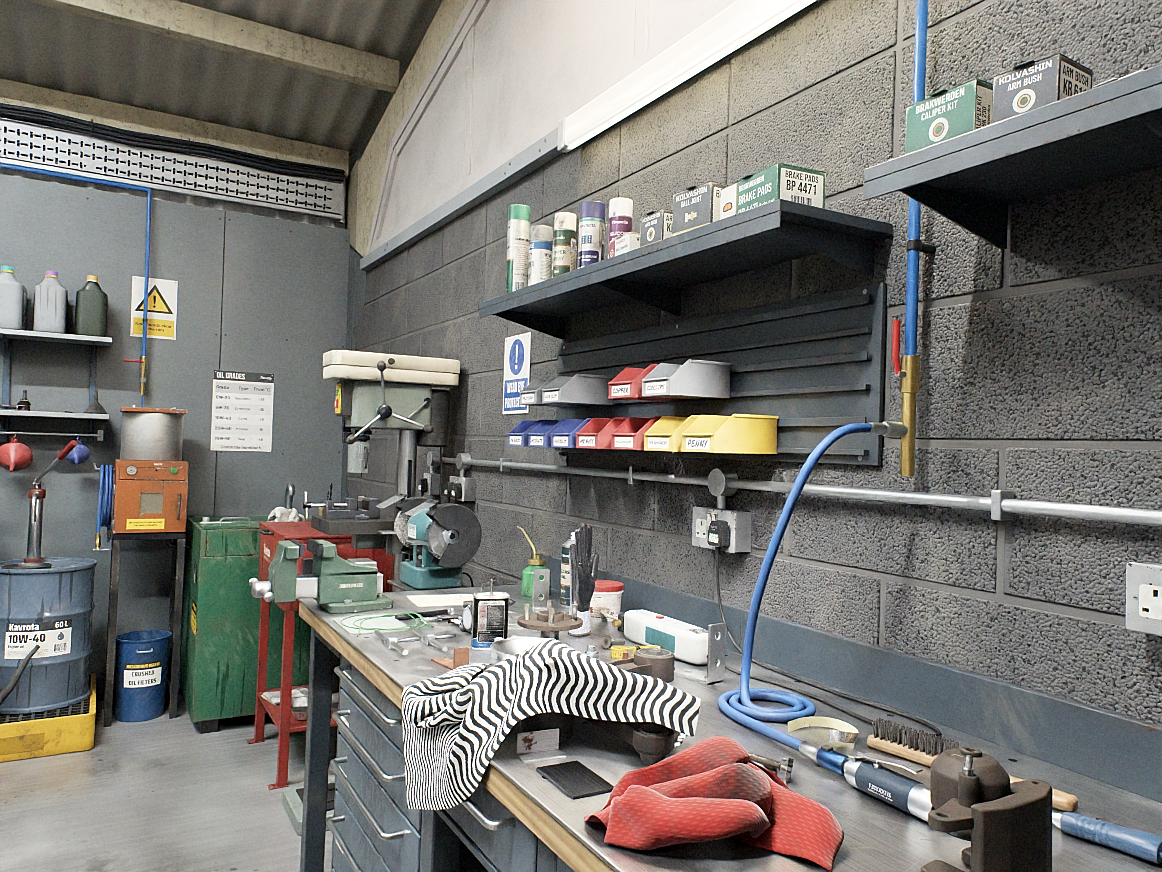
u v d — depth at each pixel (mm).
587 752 1166
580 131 2340
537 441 2259
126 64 4088
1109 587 1154
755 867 862
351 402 3033
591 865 902
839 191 1600
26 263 4087
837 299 1578
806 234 1439
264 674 3724
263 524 3669
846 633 1546
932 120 1176
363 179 4612
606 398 2220
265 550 3616
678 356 1986
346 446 4736
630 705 1136
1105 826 946
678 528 2005
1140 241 1135
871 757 1050
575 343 2452
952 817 793
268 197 4656
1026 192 1234
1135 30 1156
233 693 3846
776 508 1717
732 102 1887
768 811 921
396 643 1689
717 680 1532
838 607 1565
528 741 1149
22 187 4080
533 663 1170
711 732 1266
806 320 1645
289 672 3256
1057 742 1188
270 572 2051
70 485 4173
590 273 1883
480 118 3198
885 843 927
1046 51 1262
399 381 3070
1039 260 1254
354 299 4696
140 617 4321
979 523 1323
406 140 3968
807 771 1125
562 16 2637
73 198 4179
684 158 2037
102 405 4237
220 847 2767
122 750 3588
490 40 3138
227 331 4516
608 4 2393
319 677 2186
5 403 4030
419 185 3805
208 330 4471
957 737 1287
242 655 3864
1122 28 1171
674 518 2020
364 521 2963
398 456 3154
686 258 1710
